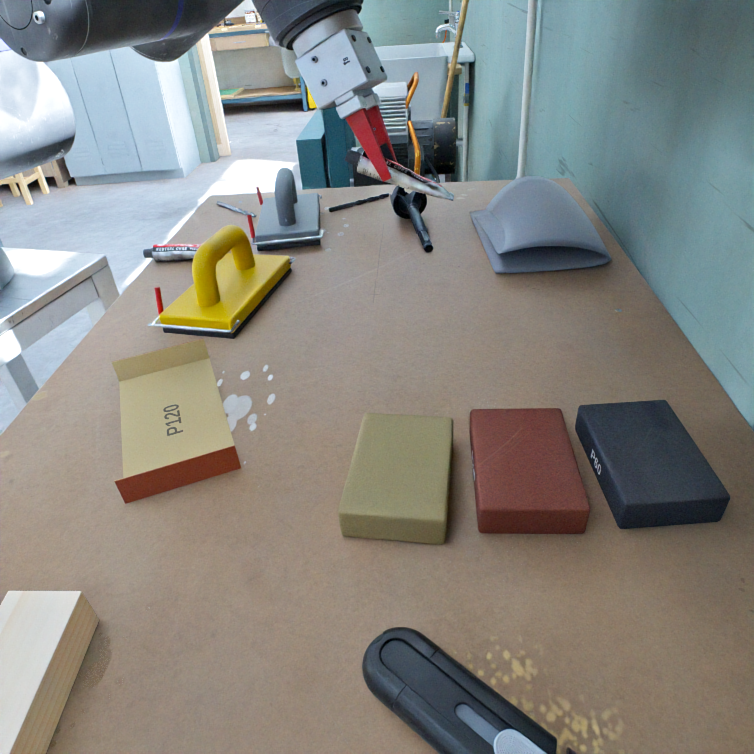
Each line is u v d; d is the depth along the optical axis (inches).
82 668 12.00
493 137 72.78
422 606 12.77
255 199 37.23
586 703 10.79
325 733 10.69
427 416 16.65
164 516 15.45
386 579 13.41
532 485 14.19
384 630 12.36
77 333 93.09
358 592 13.18
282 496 15.79
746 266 16.78
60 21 16.01
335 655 11.96
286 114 232.60
